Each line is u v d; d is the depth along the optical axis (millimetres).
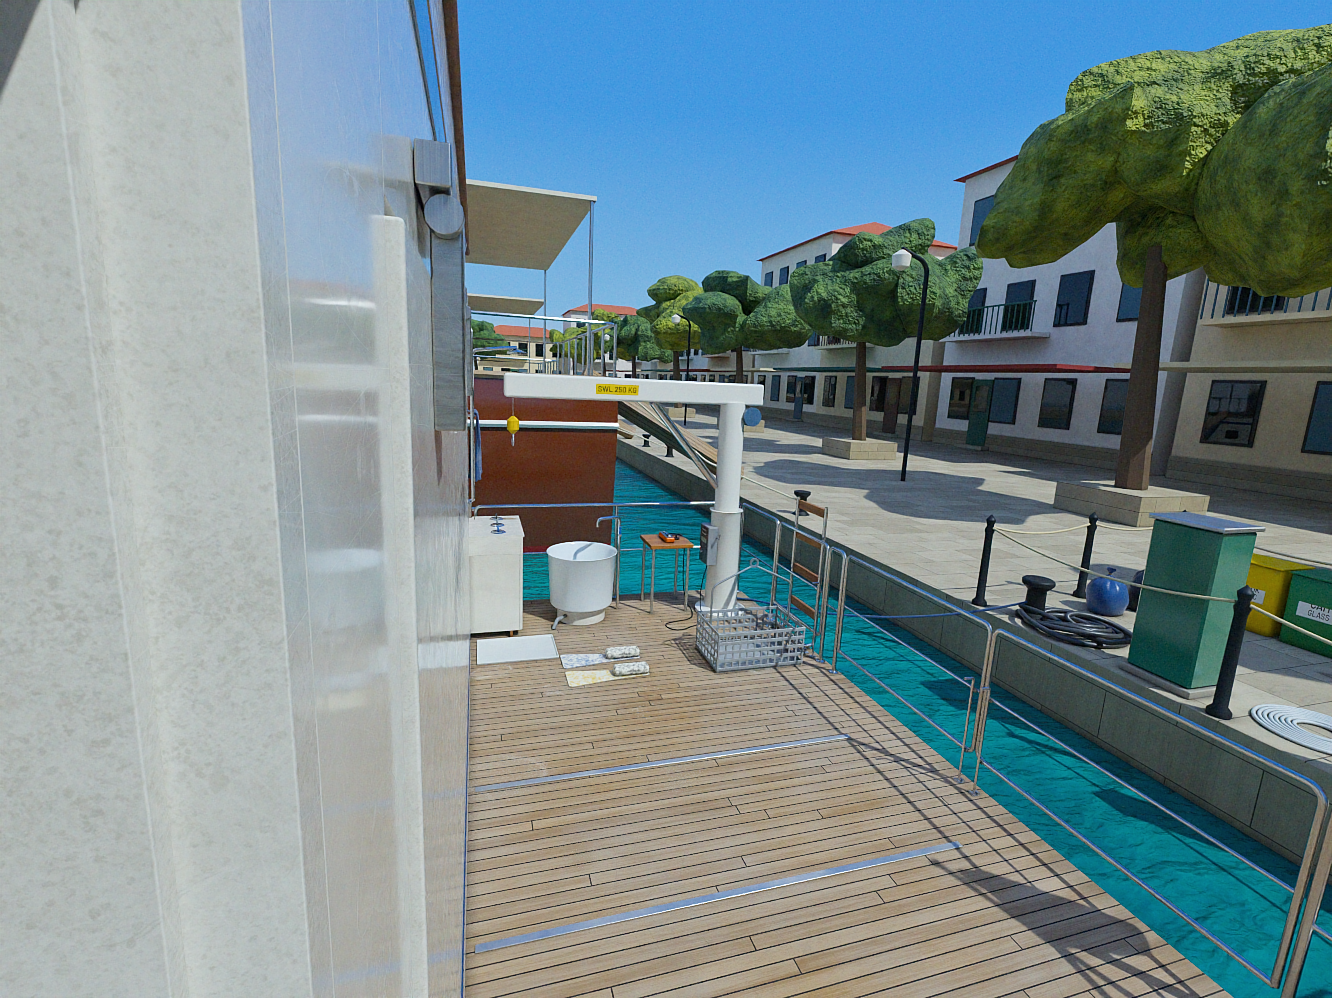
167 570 197
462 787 1808
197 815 214
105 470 178
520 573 4192
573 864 2301
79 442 175
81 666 185
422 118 808
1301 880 1705
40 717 184
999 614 5151
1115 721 4154
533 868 2274
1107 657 4388
